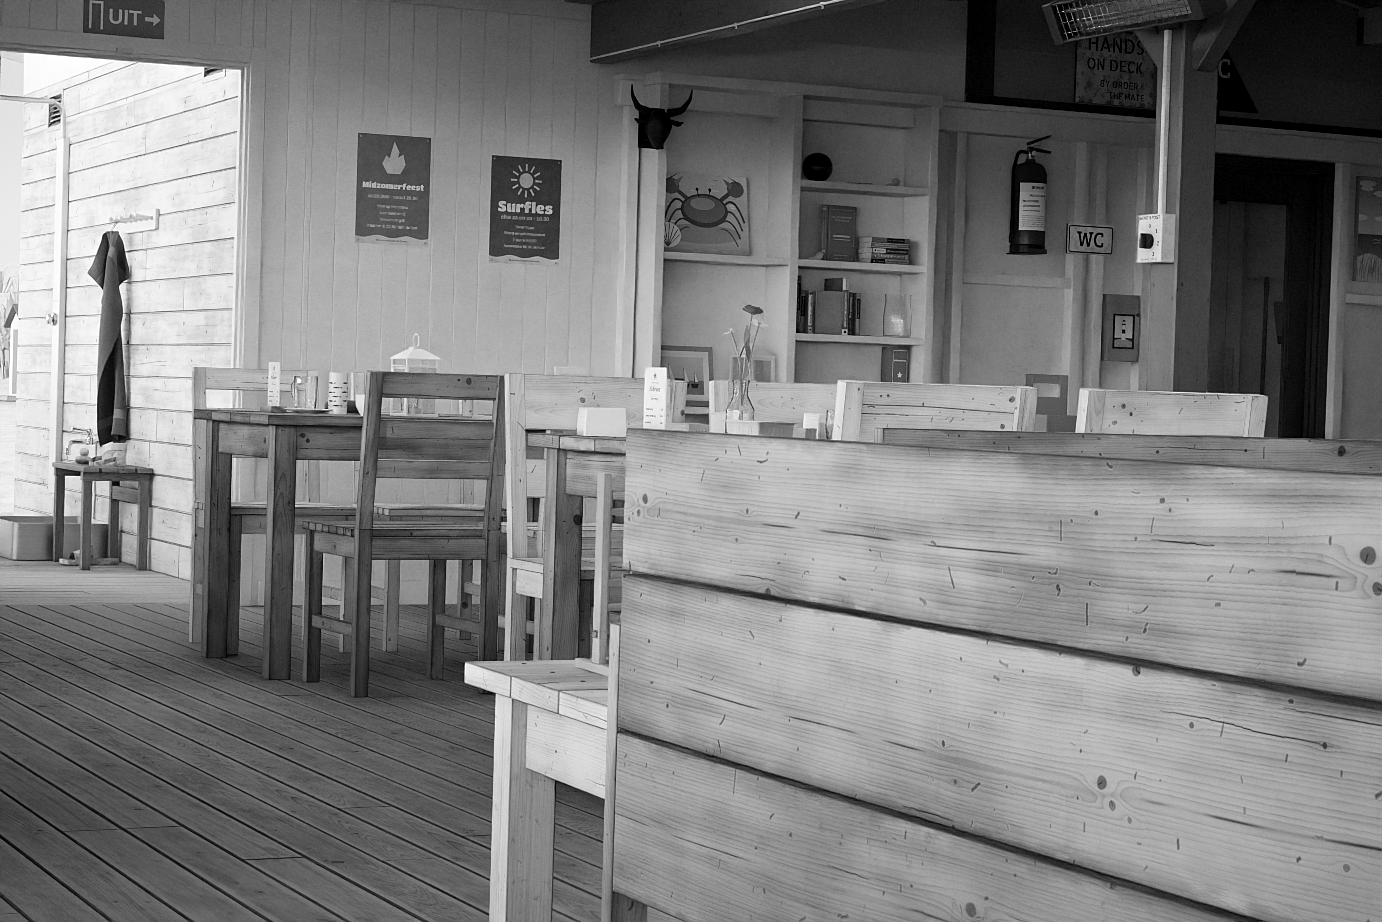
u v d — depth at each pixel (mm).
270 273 10429
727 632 2847
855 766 2600
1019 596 2348
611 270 11041
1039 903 2312
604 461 5831
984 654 2397
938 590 2469
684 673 2937
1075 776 2267
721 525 2864
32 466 14332
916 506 2506
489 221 10806
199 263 11535
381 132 10600
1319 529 1991
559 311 10949
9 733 6566
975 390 5178
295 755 6333
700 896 2894
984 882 2391
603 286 11028
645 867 3018
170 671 8073
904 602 2522
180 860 4920
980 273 11721
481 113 10776
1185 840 2130
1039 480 2323
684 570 2942
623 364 11007
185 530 11658
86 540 12032
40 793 5652
